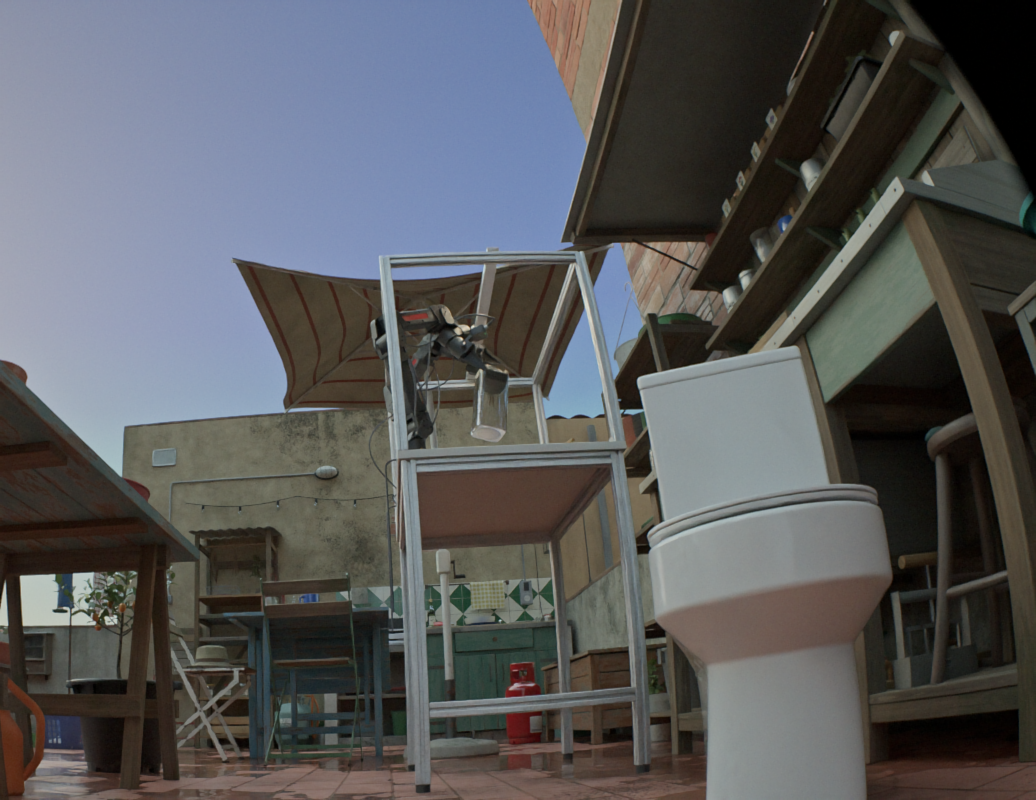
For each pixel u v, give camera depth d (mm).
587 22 3196
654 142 1940
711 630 711
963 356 683
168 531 2140
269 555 5896
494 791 1591
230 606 6302
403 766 2764
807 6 1224
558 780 1694
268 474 6538
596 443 1814
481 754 3085
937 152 974
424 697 1743
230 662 5740
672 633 790
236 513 6493
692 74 1613
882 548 611
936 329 857
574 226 2429
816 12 1234
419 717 1733
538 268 3275
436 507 2316
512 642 5321
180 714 6139
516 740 4068
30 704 1652
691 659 915
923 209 705
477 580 6042
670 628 781
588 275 1932
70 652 6234
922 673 916
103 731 2572
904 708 877
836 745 605
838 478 1101
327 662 3387
